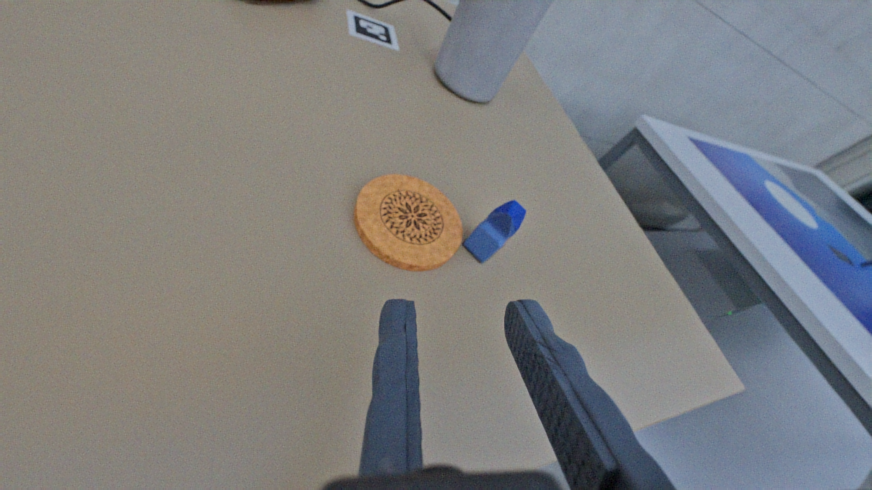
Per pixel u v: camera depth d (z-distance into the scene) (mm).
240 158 234
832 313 636
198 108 244
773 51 1047
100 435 133
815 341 608
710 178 808
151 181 199
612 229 392
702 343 336
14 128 184
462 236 282
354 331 198
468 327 232
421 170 309
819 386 1486
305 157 260
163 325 161
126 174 195
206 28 298
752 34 971
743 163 1036
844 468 1226
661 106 1155
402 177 278
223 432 148
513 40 360
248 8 343
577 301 295
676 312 348
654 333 314
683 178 792
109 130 206
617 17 831
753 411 1197
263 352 172
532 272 292
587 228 370
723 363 331
